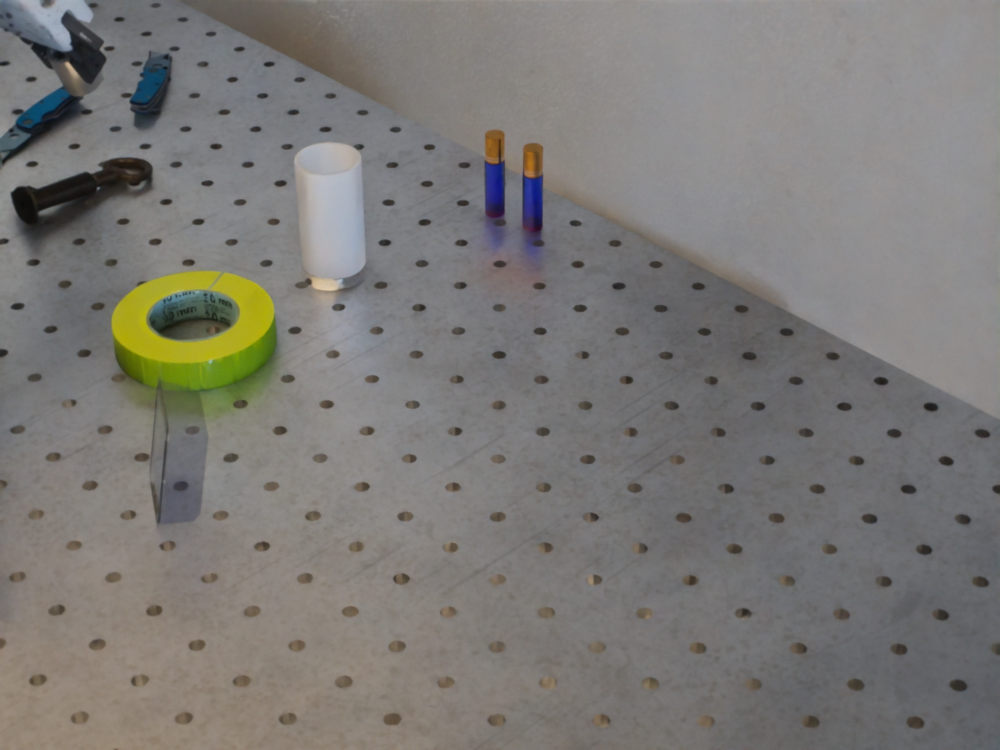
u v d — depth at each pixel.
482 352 1.766
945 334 2.396
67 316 1.814
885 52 2.290
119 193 1.989
